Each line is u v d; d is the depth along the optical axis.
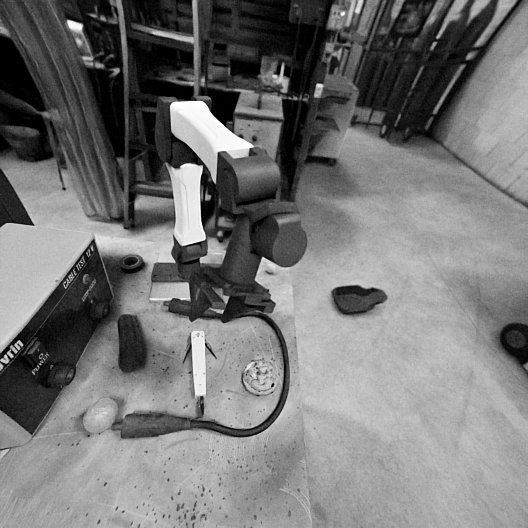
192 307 0.480
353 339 1.805
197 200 0.645
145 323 0.714
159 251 0.910
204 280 0.440
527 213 3.315
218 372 0.643
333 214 2.888
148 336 0.689
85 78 3.249
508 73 4.086
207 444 0.541
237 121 1.757
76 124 2.269
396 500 1.262
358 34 5.039
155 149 2.050
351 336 1.820
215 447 0.539
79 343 0.612
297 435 0.569
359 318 1.935
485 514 1.312
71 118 2.322
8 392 0.452
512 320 2.095
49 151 3.144
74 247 0.578
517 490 1.394
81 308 0.602
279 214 0.355
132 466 0.508
